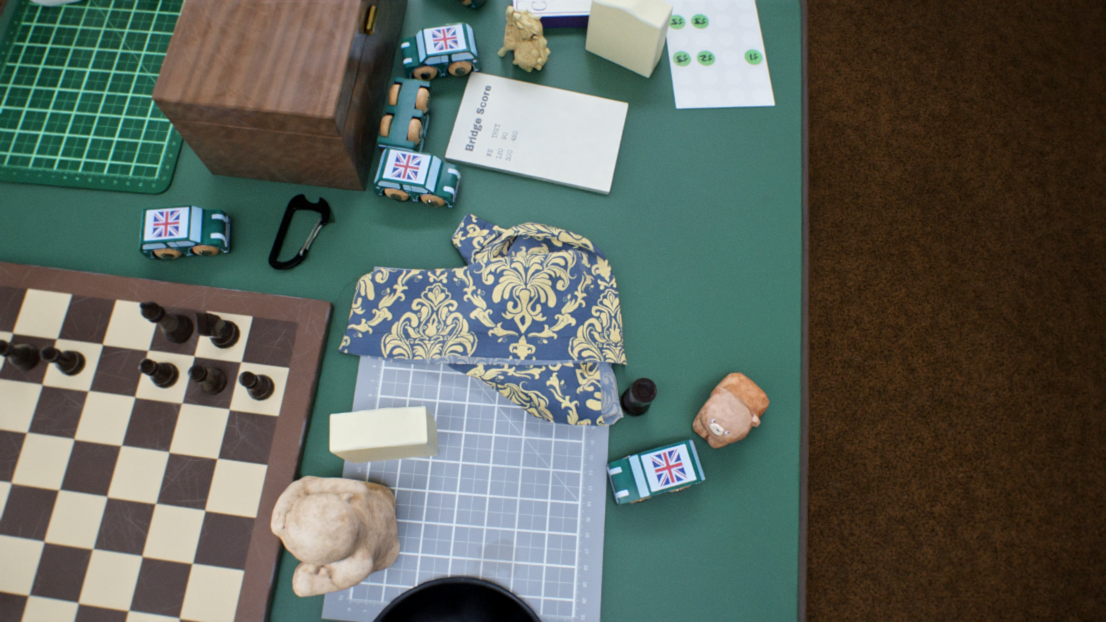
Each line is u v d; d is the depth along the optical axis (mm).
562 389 607
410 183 644
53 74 715
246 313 630
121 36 730
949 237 1469
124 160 686
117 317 627
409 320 633
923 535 1286
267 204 678
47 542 568
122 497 580
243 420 602
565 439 614
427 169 649
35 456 588
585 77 729
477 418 618
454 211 680
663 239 676
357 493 511
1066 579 1267
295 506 461
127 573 563
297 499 468
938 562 1272
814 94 1566
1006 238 1471
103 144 691
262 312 631
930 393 1367
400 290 635
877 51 1606
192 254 652
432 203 667
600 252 654
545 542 588
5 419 597
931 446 1336
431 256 666
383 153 660
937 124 1551
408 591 564
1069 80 1597
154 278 654
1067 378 1382
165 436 596
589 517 595
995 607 1250
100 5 742
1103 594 1260
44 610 552
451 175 661
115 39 729
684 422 624
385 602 571
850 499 1303
